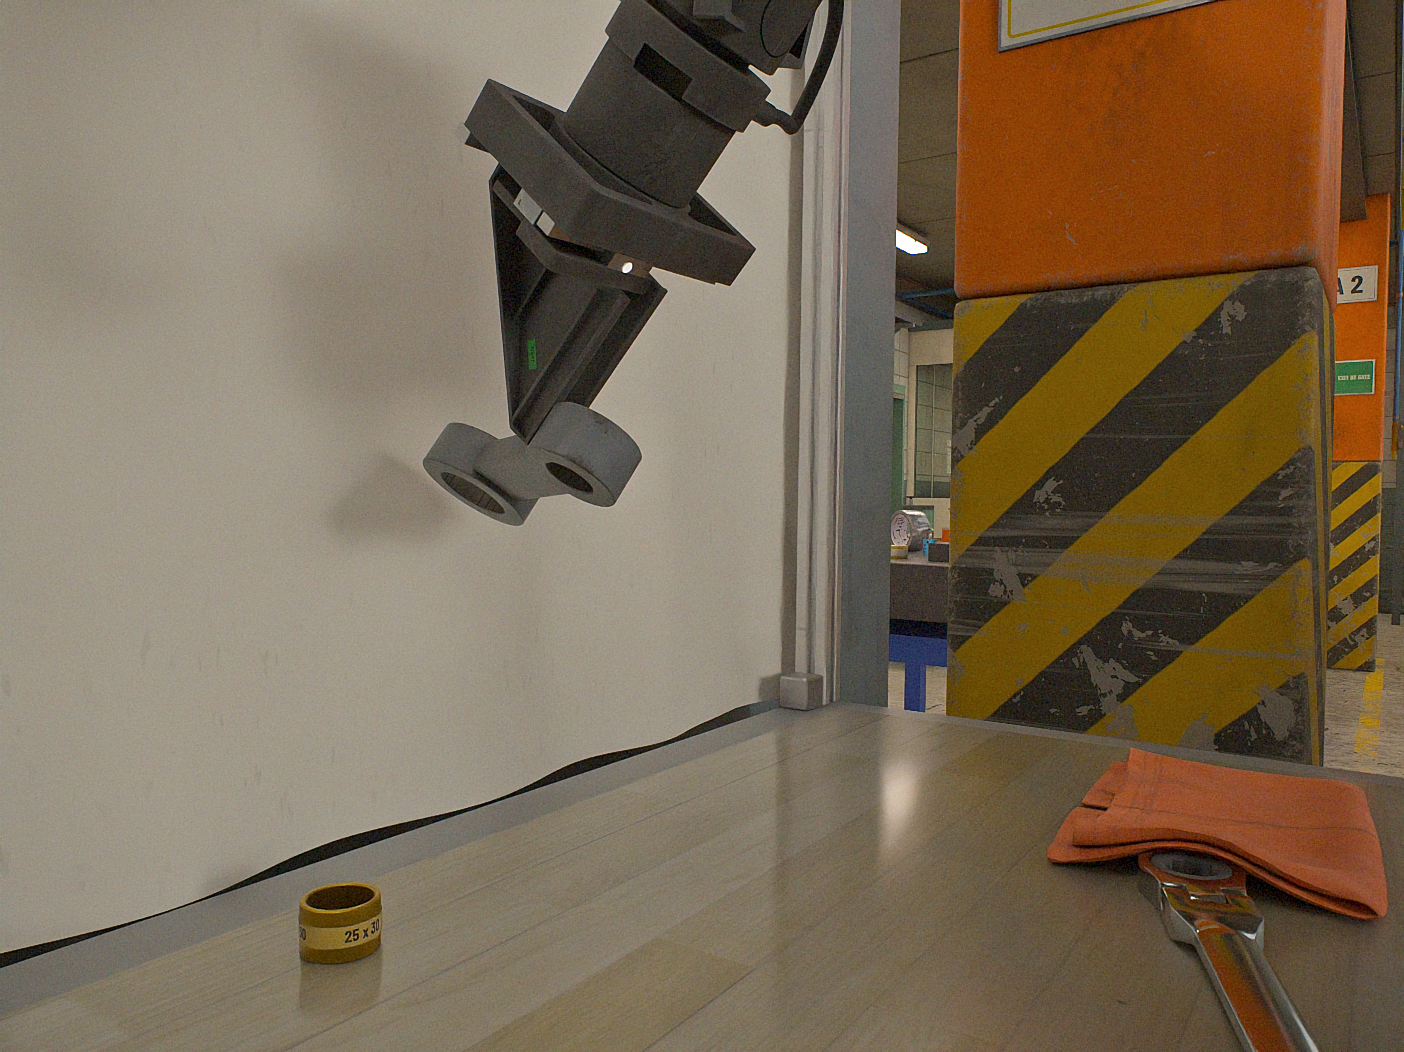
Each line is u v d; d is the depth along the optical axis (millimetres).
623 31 349
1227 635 1124
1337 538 6145
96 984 363
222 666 458
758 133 863
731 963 386
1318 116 1072
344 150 516
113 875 418
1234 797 582
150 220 425
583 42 663
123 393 416
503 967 380
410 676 553
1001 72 1256
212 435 452
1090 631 1206
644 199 367
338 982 367
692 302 777
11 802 393
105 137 409
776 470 897
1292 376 1086
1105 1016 350
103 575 412
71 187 400
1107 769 655
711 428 813
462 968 379
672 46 341
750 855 502
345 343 520
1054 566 1228
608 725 708
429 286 553
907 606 2153
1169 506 1156
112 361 413
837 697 898
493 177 394
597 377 406
